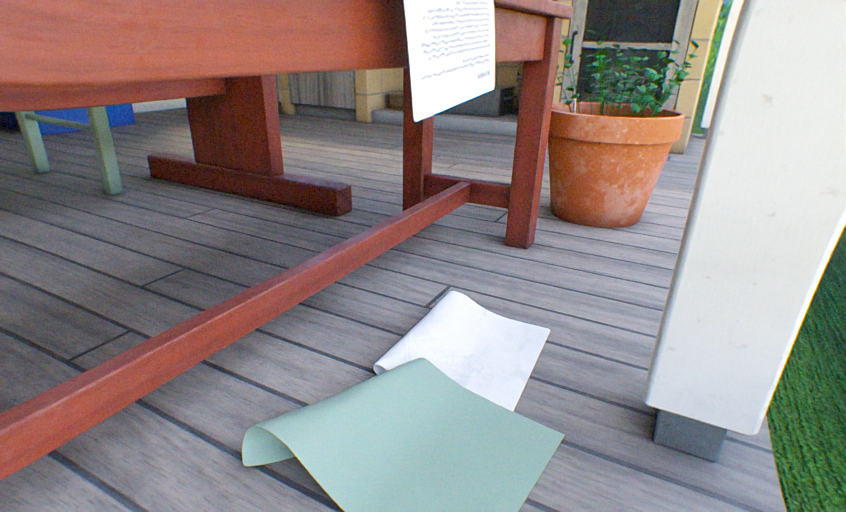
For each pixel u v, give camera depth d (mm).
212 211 1212
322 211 1208
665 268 939
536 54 837
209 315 512
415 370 590
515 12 713
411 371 586
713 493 461
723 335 434
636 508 445
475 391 592
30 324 716
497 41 678
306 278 622
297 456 452
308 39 366
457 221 1177
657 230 1136
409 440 514
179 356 478
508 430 534
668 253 1009
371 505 444
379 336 702
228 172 1321
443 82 490
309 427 480
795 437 536
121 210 1208
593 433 533
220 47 303
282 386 597
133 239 1032
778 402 588
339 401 521
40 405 380
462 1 501
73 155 1784
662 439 514
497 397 583
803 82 351
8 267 894
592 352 675
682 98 1912
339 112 2756
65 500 444
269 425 473
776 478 480
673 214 1249
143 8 257
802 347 699
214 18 295
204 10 288
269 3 328
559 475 479
